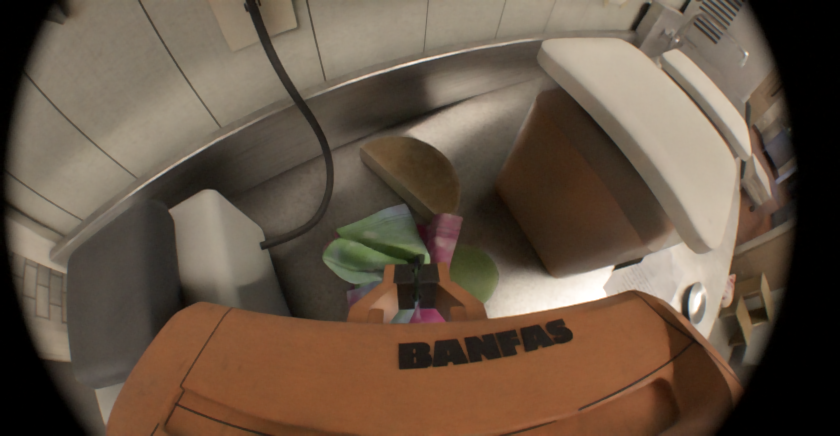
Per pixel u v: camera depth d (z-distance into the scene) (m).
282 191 0.298
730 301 0.729
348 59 0.265
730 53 0.390
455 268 0.199
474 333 0.067
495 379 0.051
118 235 0.109
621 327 0.055
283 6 0.173
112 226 0.112
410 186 0.269
